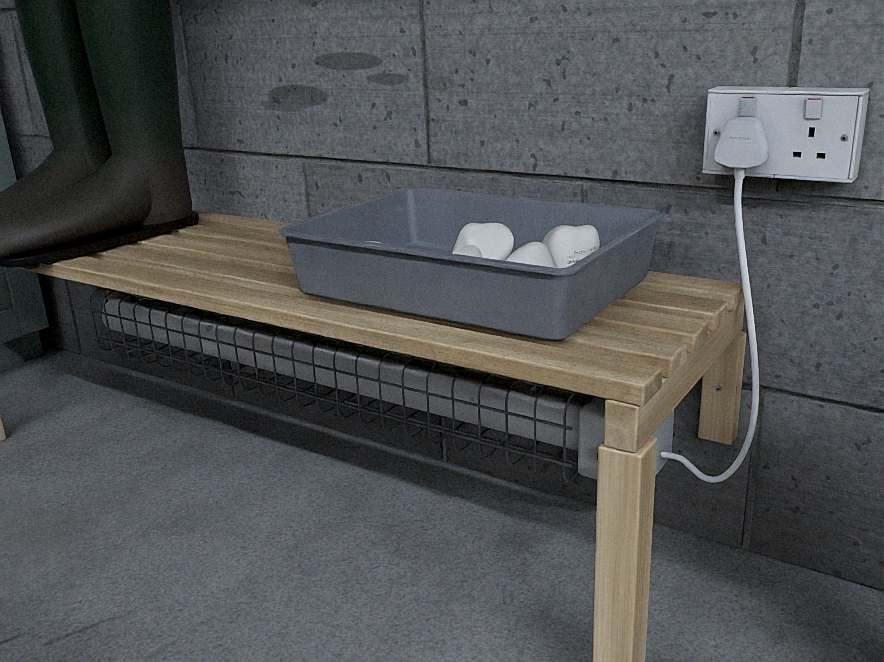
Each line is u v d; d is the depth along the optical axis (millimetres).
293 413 1454
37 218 1095
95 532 1162
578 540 1100
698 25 890
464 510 1176
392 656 917
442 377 1138
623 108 963
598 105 978
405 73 1109
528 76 1015
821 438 961
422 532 1131
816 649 901
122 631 972
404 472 1278
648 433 733
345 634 952
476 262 781
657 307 868
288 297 937
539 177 1058
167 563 1089
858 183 855
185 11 1290
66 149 1267
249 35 1235
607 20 941
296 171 1271
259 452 1354
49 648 951
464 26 1040
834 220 879
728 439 990
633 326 819
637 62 938
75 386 1627
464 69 1059
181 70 1335
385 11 1095
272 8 1196
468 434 1161
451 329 825
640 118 956
